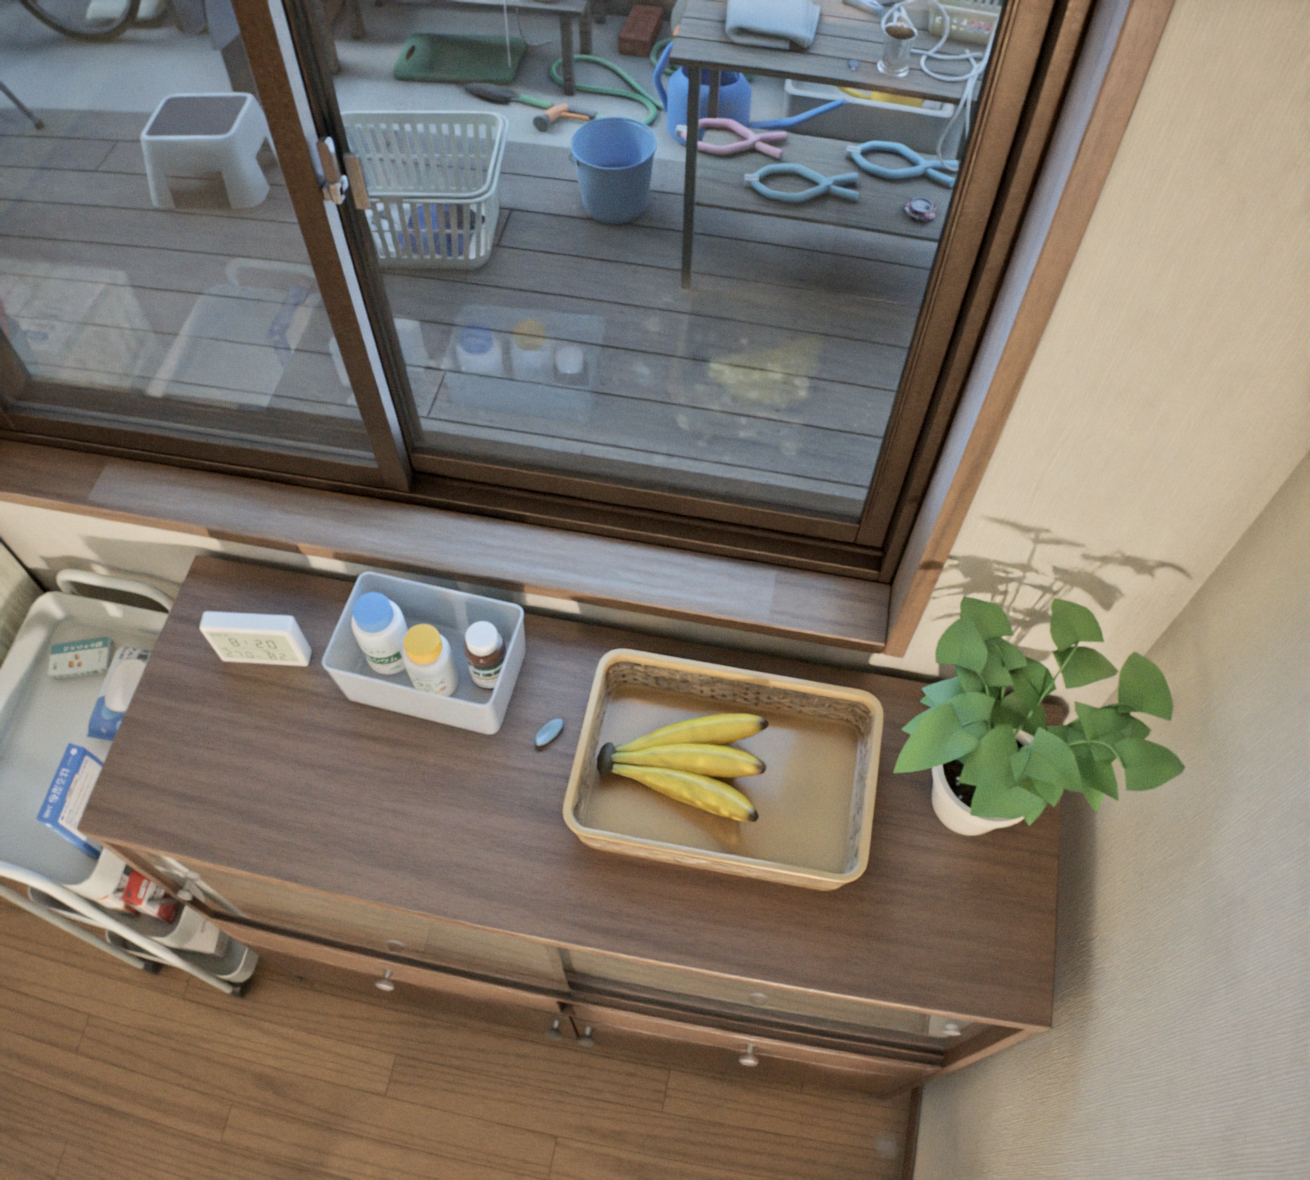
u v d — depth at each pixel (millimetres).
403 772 1212
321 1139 1787
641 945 1120
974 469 933
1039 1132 1177
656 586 1258
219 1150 1769
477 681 1248
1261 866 805
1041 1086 1208
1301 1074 677
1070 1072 1126
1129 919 1057
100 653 1505
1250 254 694
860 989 1098
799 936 1126
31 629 1486
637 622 1313
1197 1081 829
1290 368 771
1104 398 843
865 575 1261
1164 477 907
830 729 1238
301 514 1303
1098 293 754
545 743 1226
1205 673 985
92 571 1496
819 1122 1819
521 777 1212
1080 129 645
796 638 1248
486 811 1191
